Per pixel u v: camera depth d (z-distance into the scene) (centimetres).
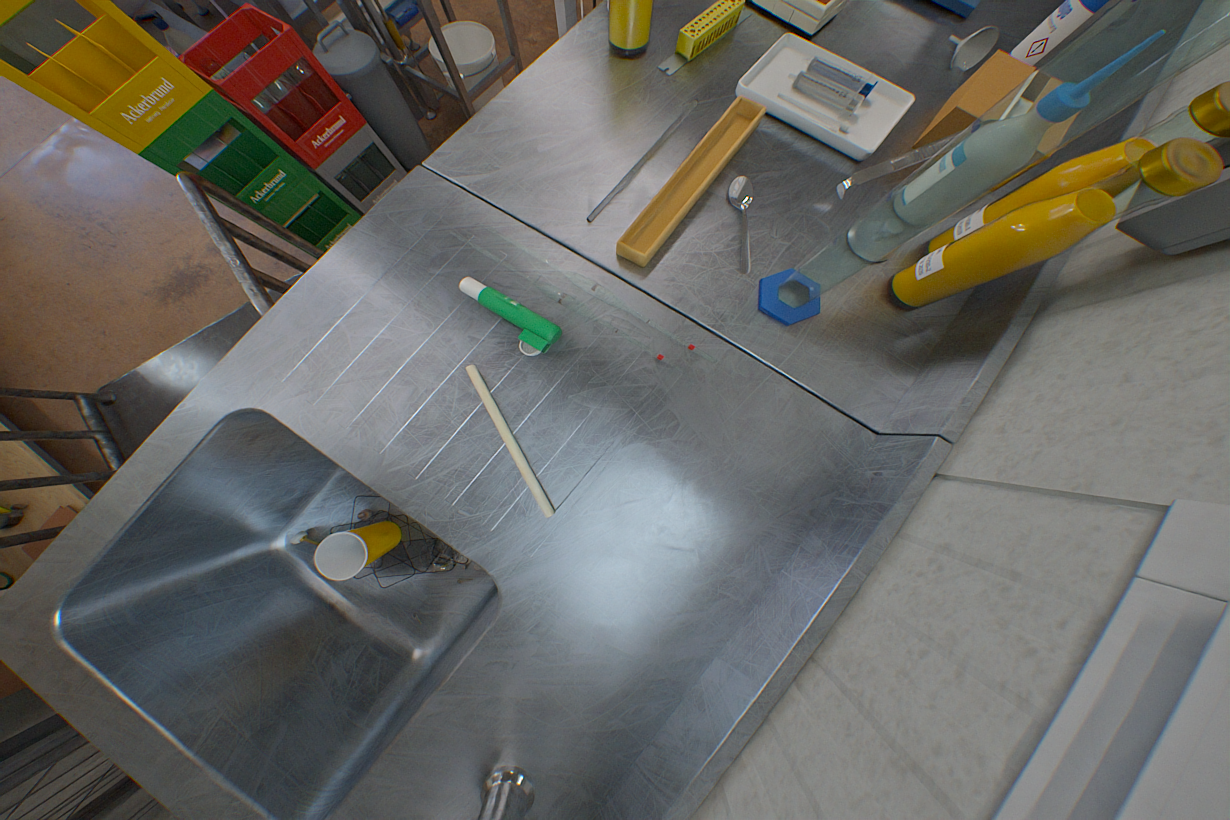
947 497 23.3
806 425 30.7
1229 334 16.0
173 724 27.5
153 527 31.5
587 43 36.8
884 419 30.8
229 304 126.4
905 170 34.6
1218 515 12.4
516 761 26.6
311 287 32.5
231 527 40.5
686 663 27.8
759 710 22.0
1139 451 16.1
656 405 30.9
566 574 28.8
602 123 35.2
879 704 18.1
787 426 30.7
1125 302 21.5
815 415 30.8
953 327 31.5
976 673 15.8
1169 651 11.3
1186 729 9.2
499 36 145.0
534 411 30.8
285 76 108.5
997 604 17.0
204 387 31.0
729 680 24.9
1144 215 19.1
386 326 31.9
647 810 22.4
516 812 23.8
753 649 25.2
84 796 77.0
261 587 43.0
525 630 28.1
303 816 26.7
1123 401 18.2
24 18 69.5
